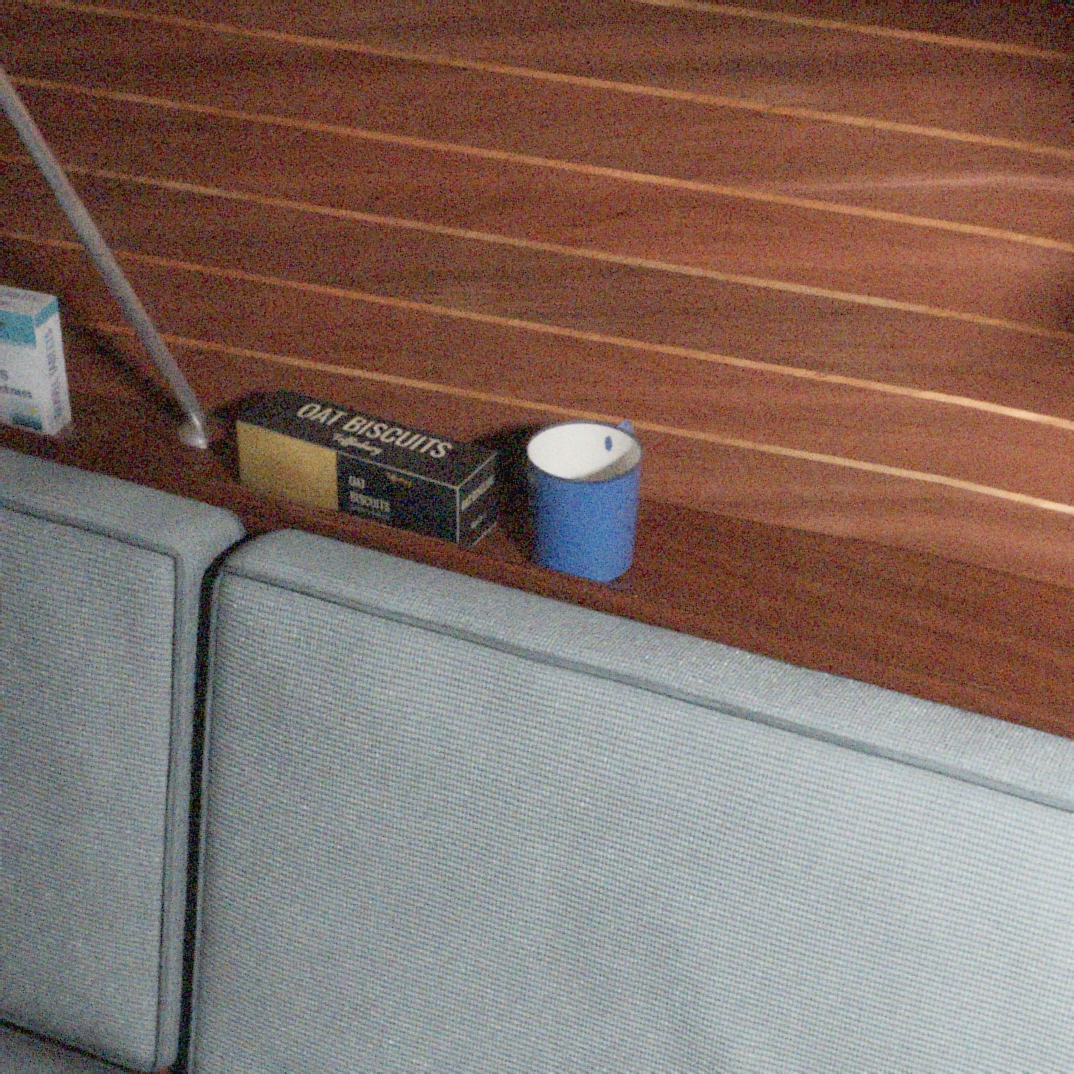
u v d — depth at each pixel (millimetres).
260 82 1672
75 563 1559
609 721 1426
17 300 1725
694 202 1598
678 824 1423
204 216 1730
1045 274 1532
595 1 1563
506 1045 1540
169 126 1710
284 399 1703
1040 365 1559
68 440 1675
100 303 1790
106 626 1565
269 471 1684
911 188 1542
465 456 1638
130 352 1798
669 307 1636
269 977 1605
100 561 1551
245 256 1732
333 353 1740
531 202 1638
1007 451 1593
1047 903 1334
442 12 1604
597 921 1474
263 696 1525
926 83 1510
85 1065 1716
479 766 1472
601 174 1612
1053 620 1582
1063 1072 1367
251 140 1692
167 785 1600
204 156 1710
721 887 1421
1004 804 1335
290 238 1714
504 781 1468
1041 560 1614
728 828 1407
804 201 1572
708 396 1654
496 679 1450
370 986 1572
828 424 1632
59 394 1768
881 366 1601
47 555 1565
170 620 1548
